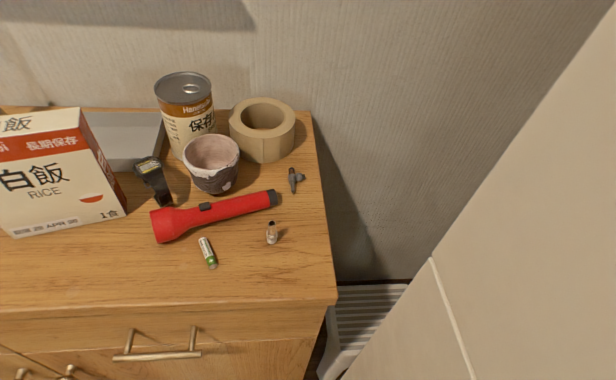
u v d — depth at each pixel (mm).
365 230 973
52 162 349
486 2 510
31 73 546
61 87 568
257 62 558
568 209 137
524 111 677
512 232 168
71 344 478
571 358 137
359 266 1142
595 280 126
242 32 519
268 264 414
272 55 551
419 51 563
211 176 428
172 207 418
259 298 385
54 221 409
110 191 404
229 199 442
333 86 603
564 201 139
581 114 131
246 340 525
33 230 410
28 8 475
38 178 357
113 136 540
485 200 188
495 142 738
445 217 951
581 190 131
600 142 124
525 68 602
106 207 421
